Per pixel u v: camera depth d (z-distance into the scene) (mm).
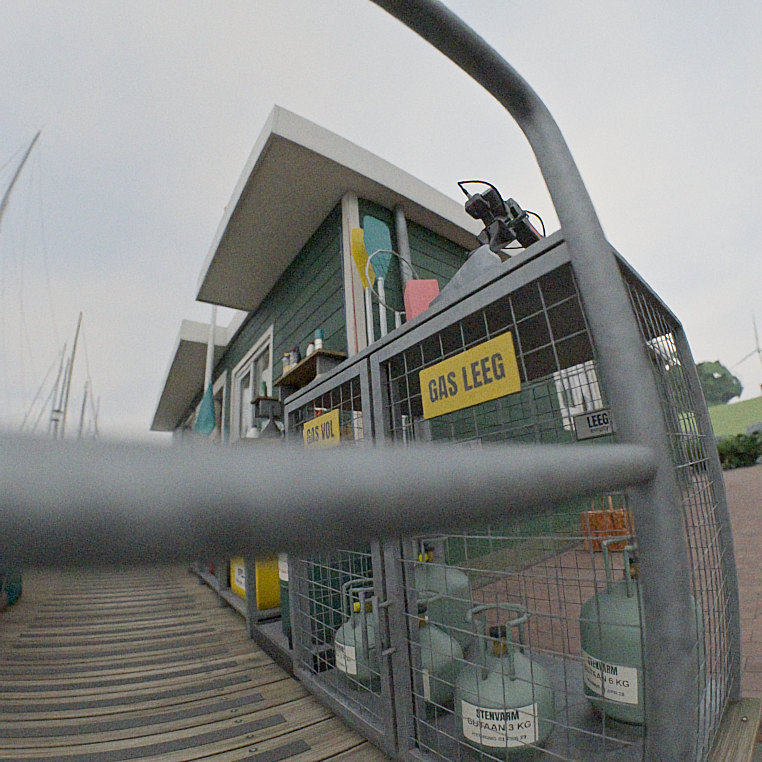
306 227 2682
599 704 557
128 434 75
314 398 1004
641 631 324
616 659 550
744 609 1010
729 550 617
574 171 349
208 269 3017
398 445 120
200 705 806
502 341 525
